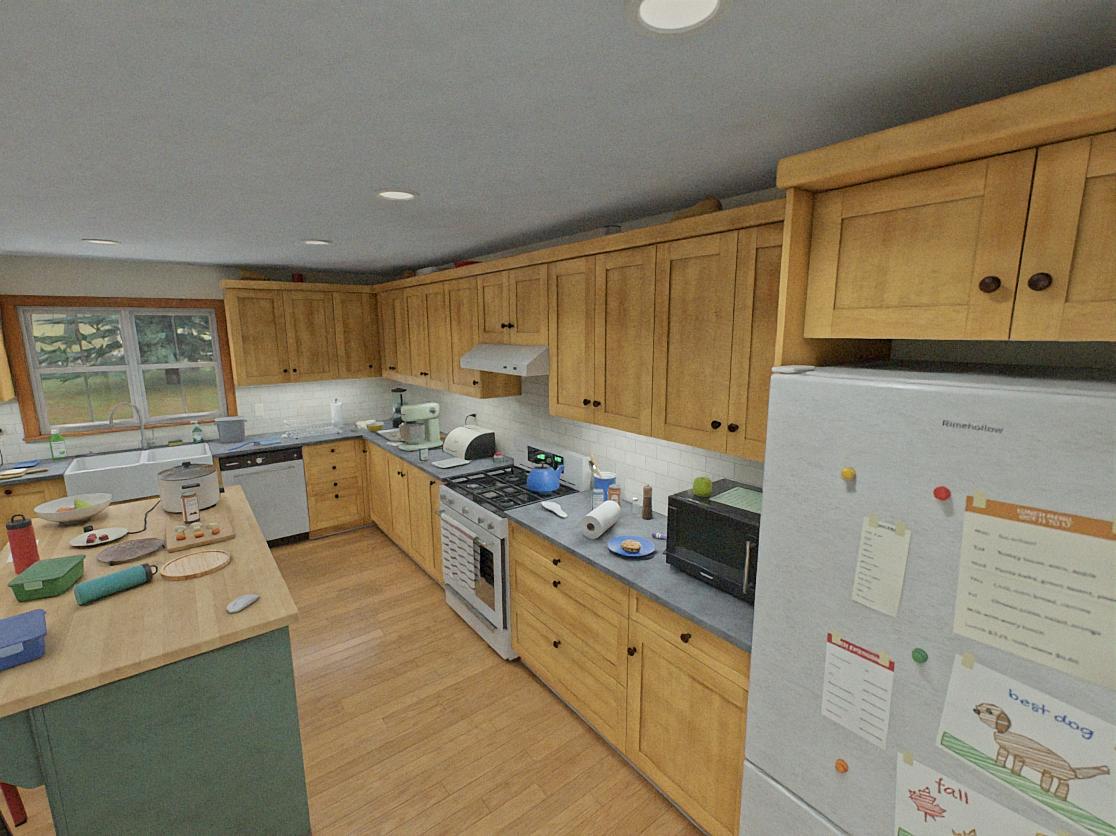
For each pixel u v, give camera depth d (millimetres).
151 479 3703
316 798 2034
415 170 1709
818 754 1244
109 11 844
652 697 1944
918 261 1114
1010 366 1347
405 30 904
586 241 2317
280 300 4315
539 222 2576
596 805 1996
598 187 1934
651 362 2114
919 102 1213
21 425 3704
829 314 1269
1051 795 897
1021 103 867
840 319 1249
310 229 2715
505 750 2258
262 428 4652
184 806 1618
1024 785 926
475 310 3266
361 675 2752
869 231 1184
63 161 1593
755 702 1374
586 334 2424
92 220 2454
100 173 1718
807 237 1276
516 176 1786
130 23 877
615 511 2412
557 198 2096
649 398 2146
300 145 1468
